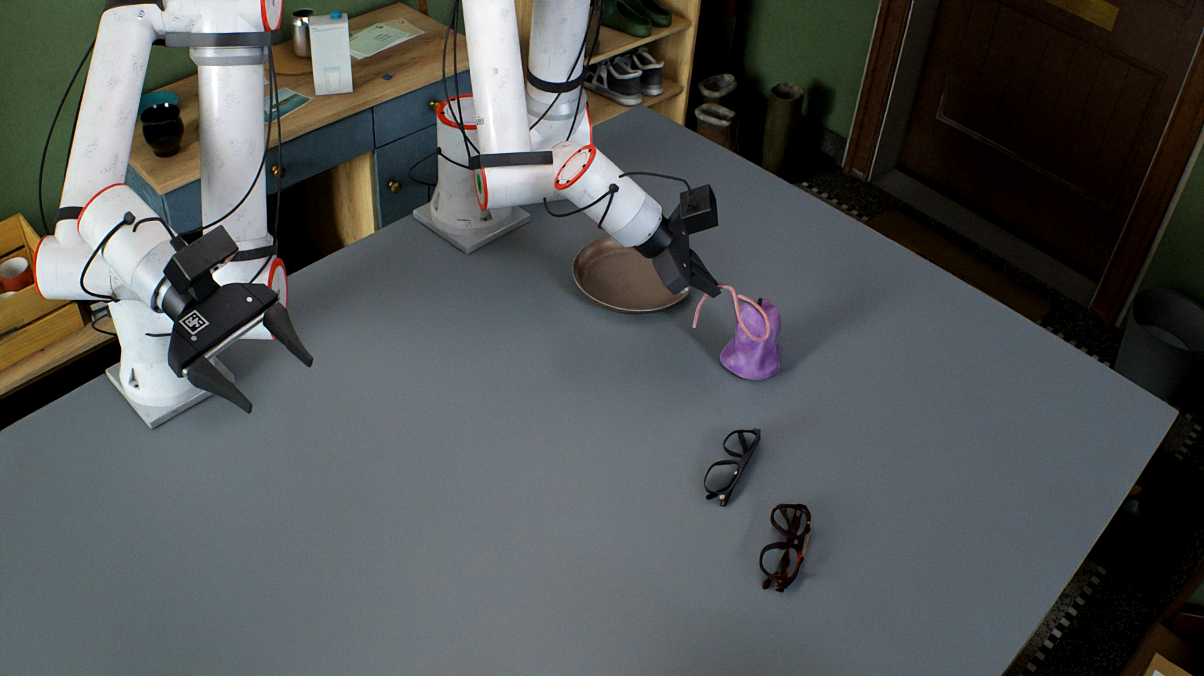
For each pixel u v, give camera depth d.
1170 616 2.202
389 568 1.340
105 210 1.071
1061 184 3.385
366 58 2.580
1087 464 1.559
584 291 1.732
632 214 1.461
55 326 2.183
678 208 1.497
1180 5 2.794
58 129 2.290
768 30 3.759
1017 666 2.293
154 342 1.431
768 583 1.360
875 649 1.296
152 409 1.487
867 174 3.730
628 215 1.460
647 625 1.306
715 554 1.395
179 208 2.207
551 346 1.673
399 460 1.477
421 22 2.749
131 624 1.236
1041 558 1.418
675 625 1.309
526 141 1.508
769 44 3.787
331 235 2.937
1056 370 1.718
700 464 1.512
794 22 3.656
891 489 1.499
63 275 1.157
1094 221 3.355
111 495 1.383
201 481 1.417
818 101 3.749
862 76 3.558
